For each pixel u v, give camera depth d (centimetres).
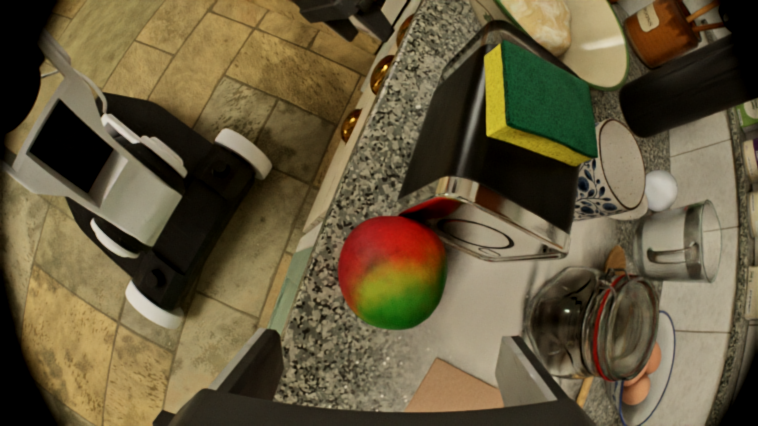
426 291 19.9
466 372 28.6
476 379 28.7
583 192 27.9
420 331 27.8
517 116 17.9
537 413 6.5
